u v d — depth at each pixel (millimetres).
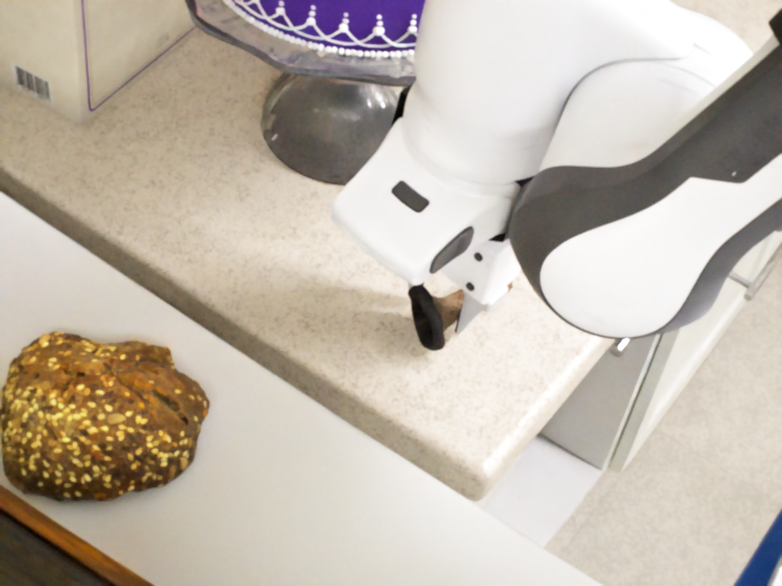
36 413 700
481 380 863
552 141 647
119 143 970
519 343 886
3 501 604
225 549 700
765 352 2104
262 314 881
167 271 899
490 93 652
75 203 928
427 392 853
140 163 959
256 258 911
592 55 644
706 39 646
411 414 841
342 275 909
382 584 696
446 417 842
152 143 973
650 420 1773
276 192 953
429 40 657
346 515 721
